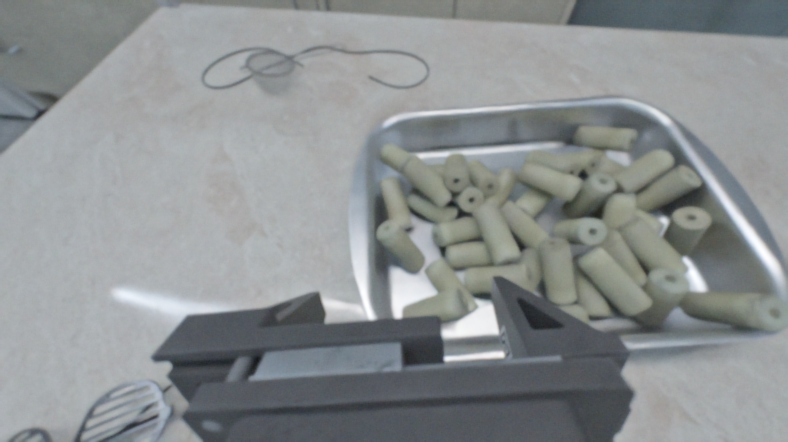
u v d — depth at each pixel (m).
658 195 0.296
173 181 0.385
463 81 0.454
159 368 0.276
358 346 0.081
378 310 0.236
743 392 0.246
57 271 0.330
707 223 0.253
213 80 0.484
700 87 0.423
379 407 0.066
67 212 0.369
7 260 0.340
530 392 0.062
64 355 0.286
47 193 0.385
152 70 0.506
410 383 0.067
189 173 0.390
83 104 0.470
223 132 0.424
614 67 0.453
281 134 0.417
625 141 0.314
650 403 0.245
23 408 0.266
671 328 0.269
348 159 0.389
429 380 0.067
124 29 1.010
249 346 0.083
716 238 0.274
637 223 0.261
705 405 0.243
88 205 0.372
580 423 0.060
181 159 0.403
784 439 0.230
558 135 0.374
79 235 0.351
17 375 0.279
